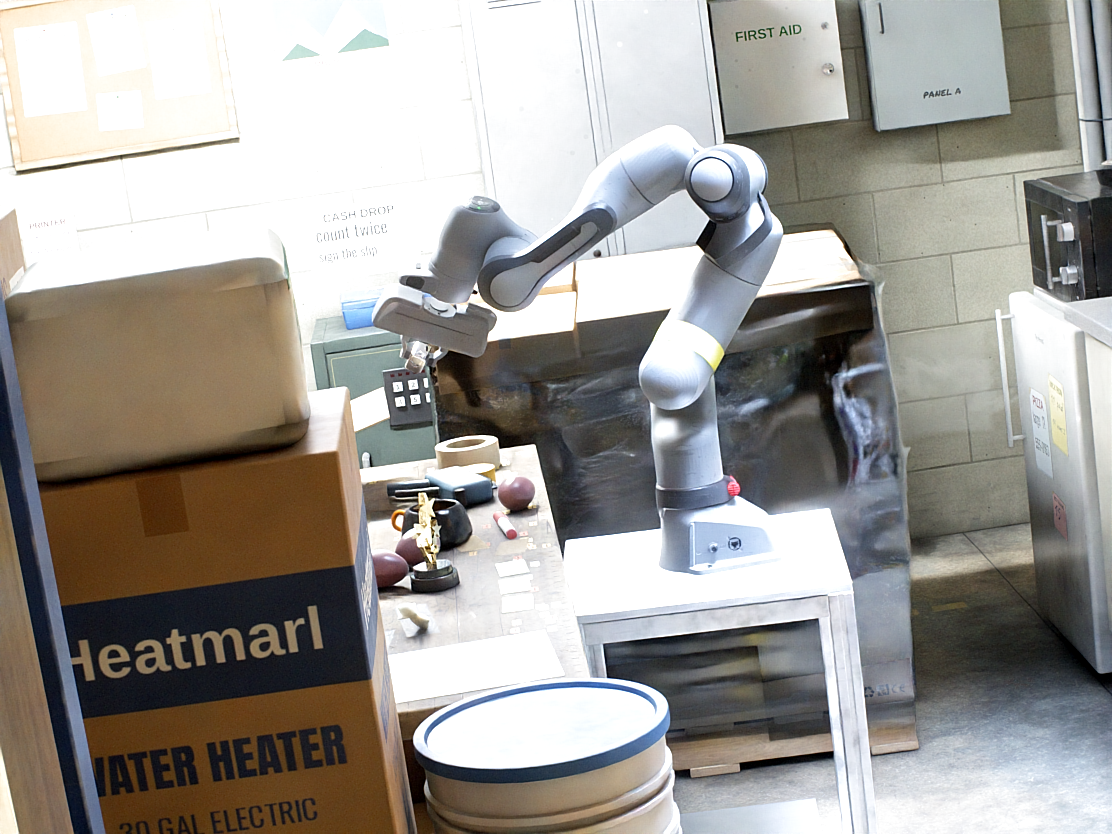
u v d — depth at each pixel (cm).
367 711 259.7
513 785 270.5
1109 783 470.0
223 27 626.5
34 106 626.6
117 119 628.5
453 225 387.8
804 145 641.8
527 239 390.5
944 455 662.1
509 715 289.7
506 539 380.9
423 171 637.5
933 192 646.5
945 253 650.2
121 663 257.1
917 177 645.4
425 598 352.9
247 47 627.9
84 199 633.8
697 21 591.3
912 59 628.4
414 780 431.5
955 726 515.3
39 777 112.9
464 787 273.7
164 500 253.5
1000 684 537.9
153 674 257.6
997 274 652.2
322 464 253.6
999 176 646.6
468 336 399.9
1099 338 477.0
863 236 647.9
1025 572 621.1
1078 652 551.8
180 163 633.3
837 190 644.9
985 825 458.6
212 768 260.1
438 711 292.7
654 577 387.3
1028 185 544.6
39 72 624.8
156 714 258.5
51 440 252.0
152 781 260.1
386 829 262.6
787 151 641.9
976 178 646.3
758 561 385.7
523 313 513.3
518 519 392.9
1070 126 644.8
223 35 625.7
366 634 260.1
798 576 376.4
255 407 254.1
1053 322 519.2
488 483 407.1
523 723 286.0
